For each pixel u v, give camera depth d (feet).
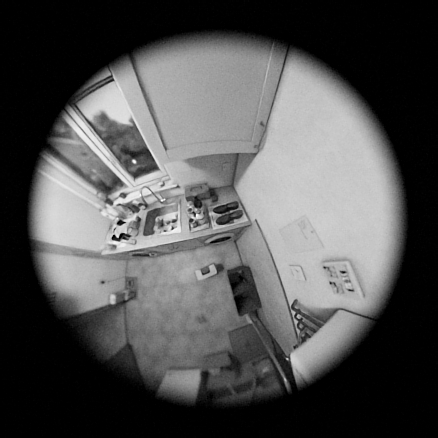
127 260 4.378
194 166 2.305
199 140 1.079
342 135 0.267
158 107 0.550
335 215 0.516
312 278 0.784
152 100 0.466
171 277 4.130
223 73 0.381
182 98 0.546
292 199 1.037
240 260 4.652
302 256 0.974
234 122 0.914
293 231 1.114
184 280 4.091
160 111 0.595
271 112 0.760
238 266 4.488
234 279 4.129
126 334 2.030
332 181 0.481
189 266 4.494
